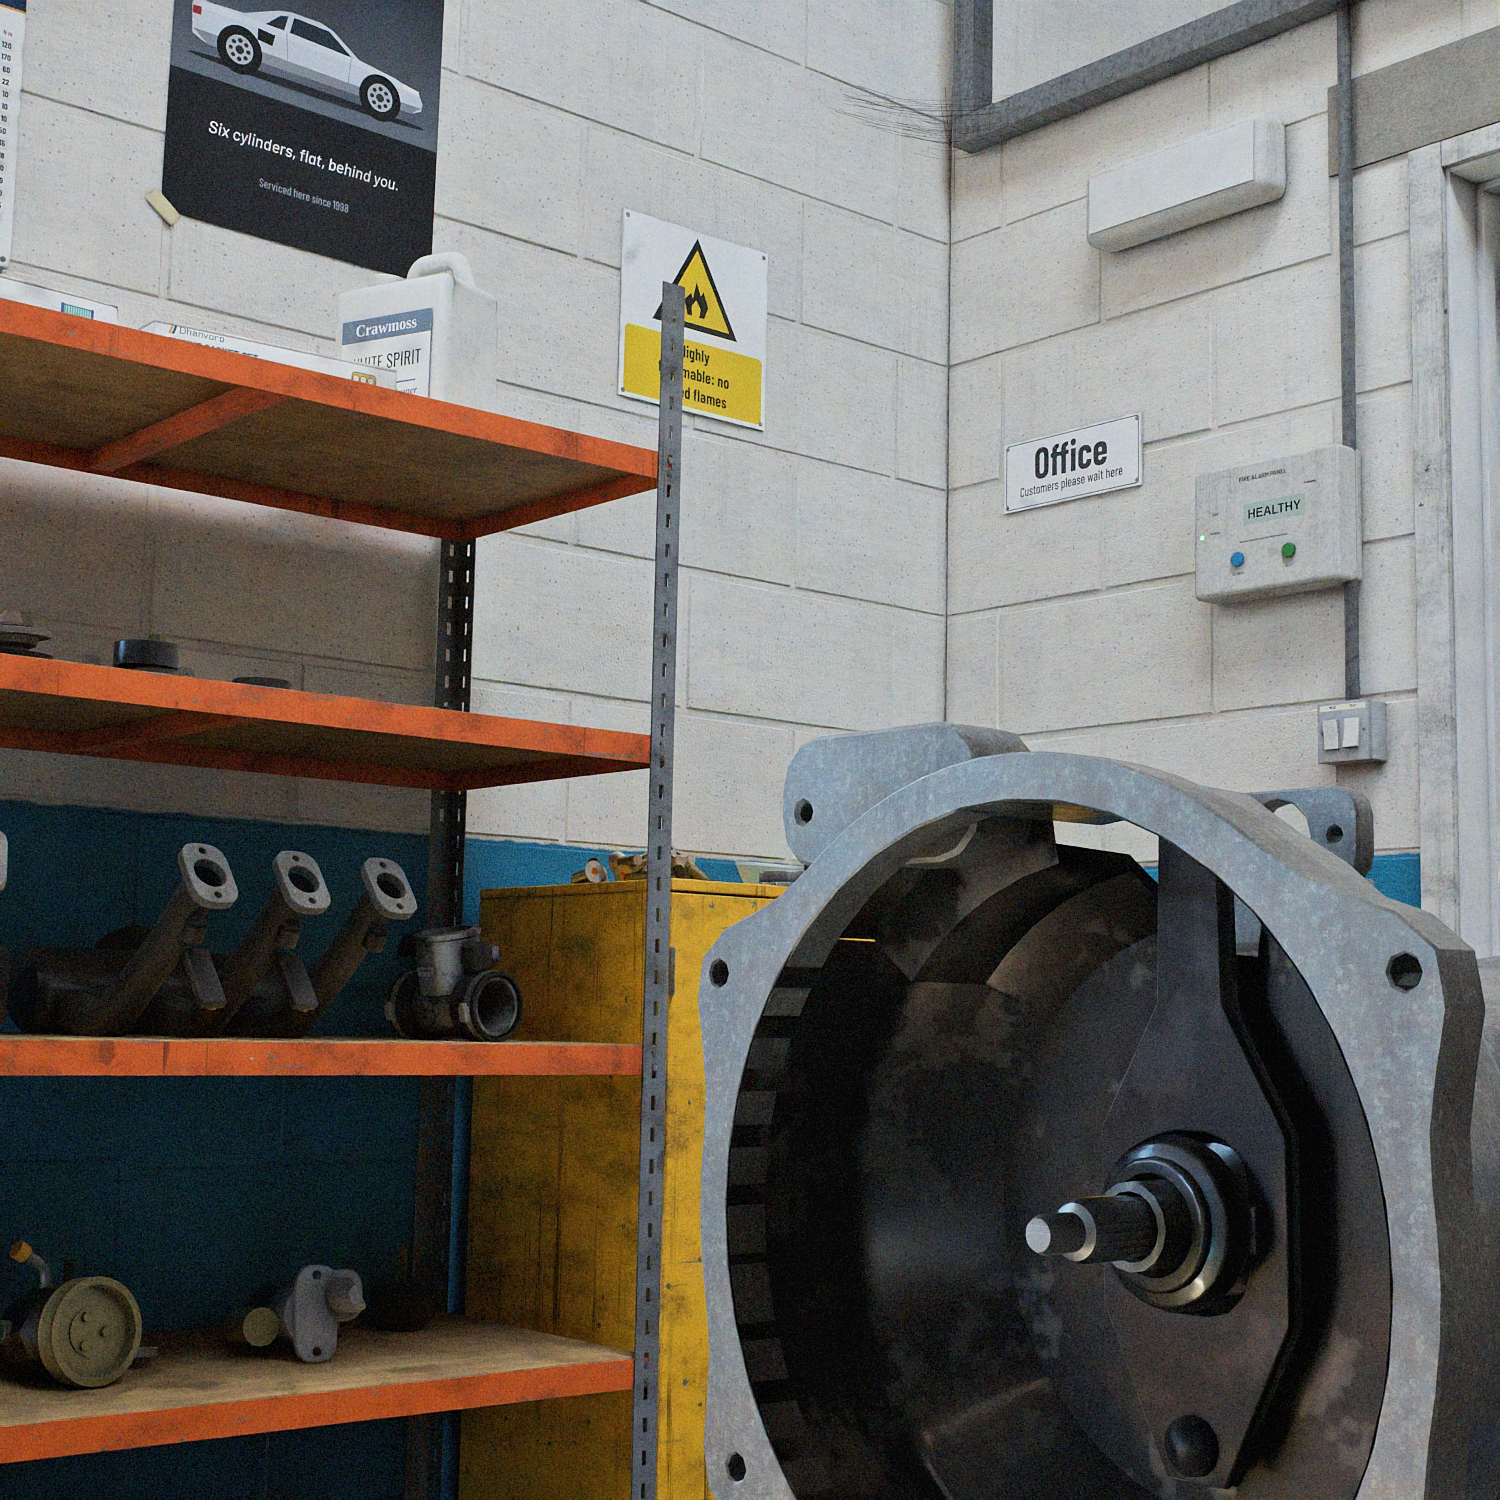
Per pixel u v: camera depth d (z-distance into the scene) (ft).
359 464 9.166
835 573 11.955
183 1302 9.143
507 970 9.915
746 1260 2.966
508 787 10.426
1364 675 10.326
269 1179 9.447
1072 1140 3.040
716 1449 2.931
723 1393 2.930
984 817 2.741
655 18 11.423
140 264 9.395
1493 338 10.296
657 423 11.226
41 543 9.004
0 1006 7.870
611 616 10.917
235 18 9.782
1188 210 11.141
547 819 10.560
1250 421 10.992
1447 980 2.167
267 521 9.697
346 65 10.145
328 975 8.300
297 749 9.308
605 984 9.344
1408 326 10.325
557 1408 9.316
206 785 9.401
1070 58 13.659
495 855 10.348
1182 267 11.409
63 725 8.667
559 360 10.831
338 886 9.781
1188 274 11.374
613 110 11.188
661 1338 8.842
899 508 12.322
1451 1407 2.146
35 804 8.908
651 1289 8.581
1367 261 10.535
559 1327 9.360
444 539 10.176
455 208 10.493
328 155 10.043
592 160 11.069
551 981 9.647
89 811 9.052
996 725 12.116
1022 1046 3.102
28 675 7.132
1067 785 2.557
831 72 12.248
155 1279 9.070
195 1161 9.241
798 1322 2.990
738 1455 2.923
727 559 11.452
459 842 10.011
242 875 9.478
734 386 11.560
